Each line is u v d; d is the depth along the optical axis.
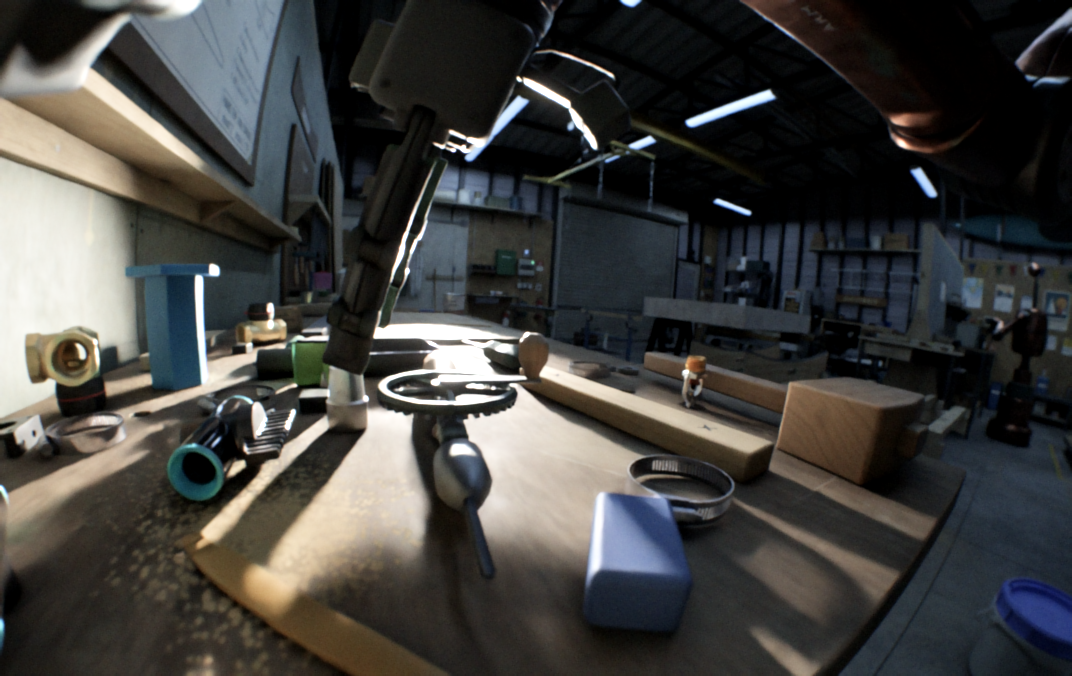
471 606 0.115
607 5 2.297
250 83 0.705
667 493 0.201
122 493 0.128
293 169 1.371
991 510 1.351
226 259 0.794
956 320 3.569
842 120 4.374
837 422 0.220
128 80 0.281
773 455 0.257
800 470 0.230
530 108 5.229
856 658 0.745
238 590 0.095
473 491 0.151
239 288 0.911
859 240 5.864
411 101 0.140
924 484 0.197
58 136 0.184
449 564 0.135
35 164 0.169
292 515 0.148
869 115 4.025
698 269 9.342
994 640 0.524
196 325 0.309
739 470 0.213
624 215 8.002
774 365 1.852
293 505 0.156
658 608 0.101
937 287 2.751
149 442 0.185
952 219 4.430
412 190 0.167
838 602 0.110
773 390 0.315
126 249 0.371
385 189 0.160
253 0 0.555
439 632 0.102
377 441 0.244
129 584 0.083
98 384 0.208
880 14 0.091
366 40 0.143
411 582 0.122
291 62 1.060
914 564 0.131
